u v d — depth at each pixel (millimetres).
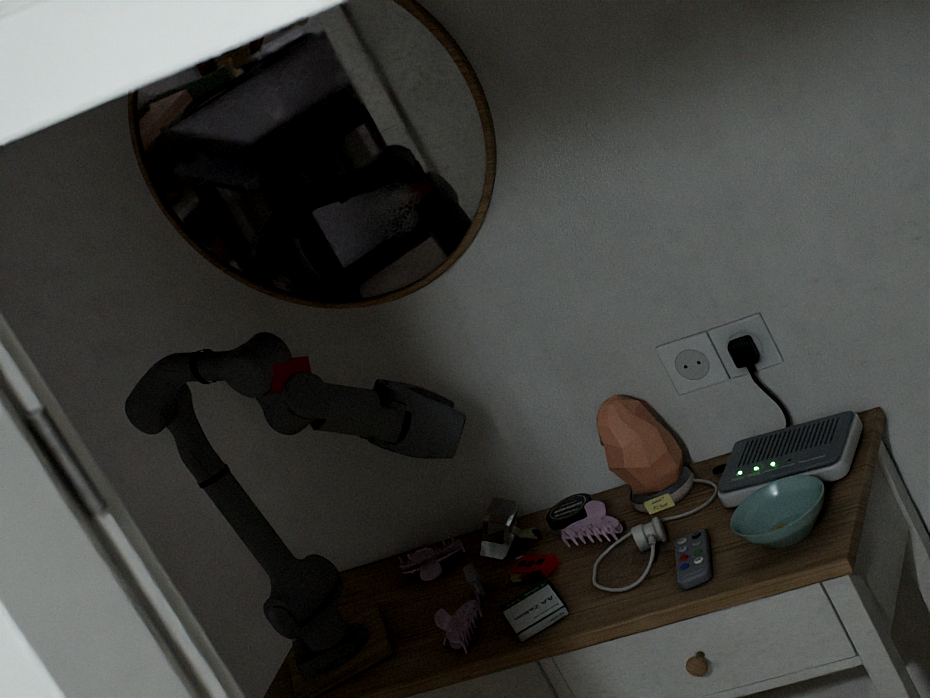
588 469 3408
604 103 3114
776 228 3151
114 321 3458
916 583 3309
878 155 3067
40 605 1420
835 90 3035
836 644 2995
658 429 3248
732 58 3044
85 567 1471
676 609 2999
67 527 1467
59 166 3345
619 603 3075
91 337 3481
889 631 3041
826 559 2927
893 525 3199
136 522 3636
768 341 3229
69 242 3406
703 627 3026
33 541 1432
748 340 3213
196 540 3629
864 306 3181
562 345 3314
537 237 3236
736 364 3230
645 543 3156
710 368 3270
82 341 3488
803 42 3012
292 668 3323
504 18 3085
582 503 3339
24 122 1217
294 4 1151
